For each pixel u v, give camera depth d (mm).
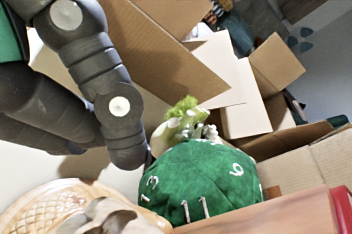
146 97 446
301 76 3181
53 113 94
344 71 2732
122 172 322
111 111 97
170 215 212
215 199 210
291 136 652
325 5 3079
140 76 489
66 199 219
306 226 80
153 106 448
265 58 902
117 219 106
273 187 568
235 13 2383
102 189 270
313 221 80
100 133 119
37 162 250
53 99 93
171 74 472
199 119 365
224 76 651
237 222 110
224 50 734
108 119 98
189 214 206
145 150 110
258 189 241
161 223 127
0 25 75
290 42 3282
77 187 250
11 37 78
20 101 83
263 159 789
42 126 97
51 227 179
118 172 317
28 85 83
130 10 356
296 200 96
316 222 79
